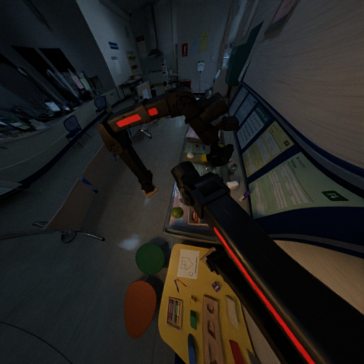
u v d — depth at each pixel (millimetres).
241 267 109
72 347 816
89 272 1041
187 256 713
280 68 469
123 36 4064
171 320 503
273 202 379
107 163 1321
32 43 3711
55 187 1965
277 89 462
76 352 802
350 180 226
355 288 238
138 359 734
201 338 476
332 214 234
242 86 861
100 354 773
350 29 319
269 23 630
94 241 1263
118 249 1196
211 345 452
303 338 70
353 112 257
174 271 661
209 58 2834
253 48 756
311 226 252
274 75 494
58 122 2429
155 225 1342
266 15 711
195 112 242
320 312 72
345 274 243
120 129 284
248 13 1034
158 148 2192
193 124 283
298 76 383
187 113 245
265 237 106
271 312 88
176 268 672
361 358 67
